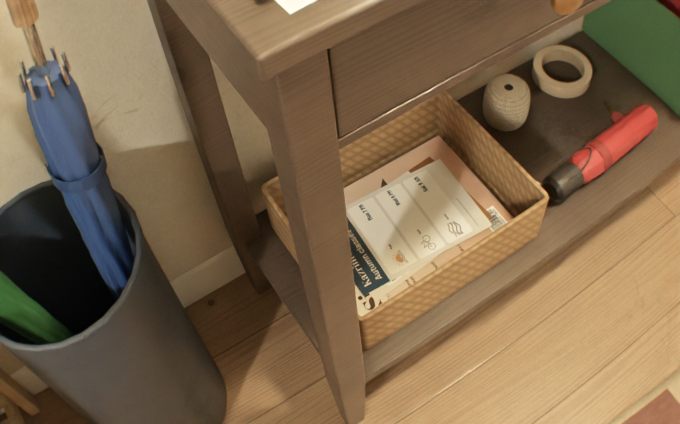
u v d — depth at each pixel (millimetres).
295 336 1192
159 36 781
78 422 1131
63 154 644
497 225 1059
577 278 1204
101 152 703
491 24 560
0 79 730
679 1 1129
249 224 1069
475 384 1120
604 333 1143
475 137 1079
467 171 1116
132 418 900
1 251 825
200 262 1183
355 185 1119
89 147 661
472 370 1133
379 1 444
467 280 1012
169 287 880
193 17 614
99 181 690
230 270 1234
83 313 1027
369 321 917
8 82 739
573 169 1065
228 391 1147
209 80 825
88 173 674
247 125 1017
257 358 1176
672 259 1203
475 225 1061
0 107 755
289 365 1165
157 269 830
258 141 1054
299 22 436
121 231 780
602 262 1215
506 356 1140
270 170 1118
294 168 544
